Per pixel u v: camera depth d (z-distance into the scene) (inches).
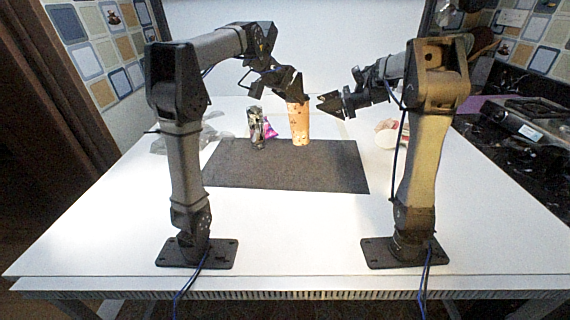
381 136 37.35
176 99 15.14
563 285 19.24
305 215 26.06
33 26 34.96
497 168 31.51
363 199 27.73
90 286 20.52
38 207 74.89
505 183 29.10
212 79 55.07
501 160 38.15
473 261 21.07
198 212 19.65
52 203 76.16
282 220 25.60
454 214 25.46
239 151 36.73
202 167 33.95
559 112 42.32
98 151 48.01
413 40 15.97
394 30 48.66
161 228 25.27
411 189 18.27
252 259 21.98
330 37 49.59
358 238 23.43
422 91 15.44
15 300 51.65
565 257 21.06
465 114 52.05
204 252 21.50
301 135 30.43
